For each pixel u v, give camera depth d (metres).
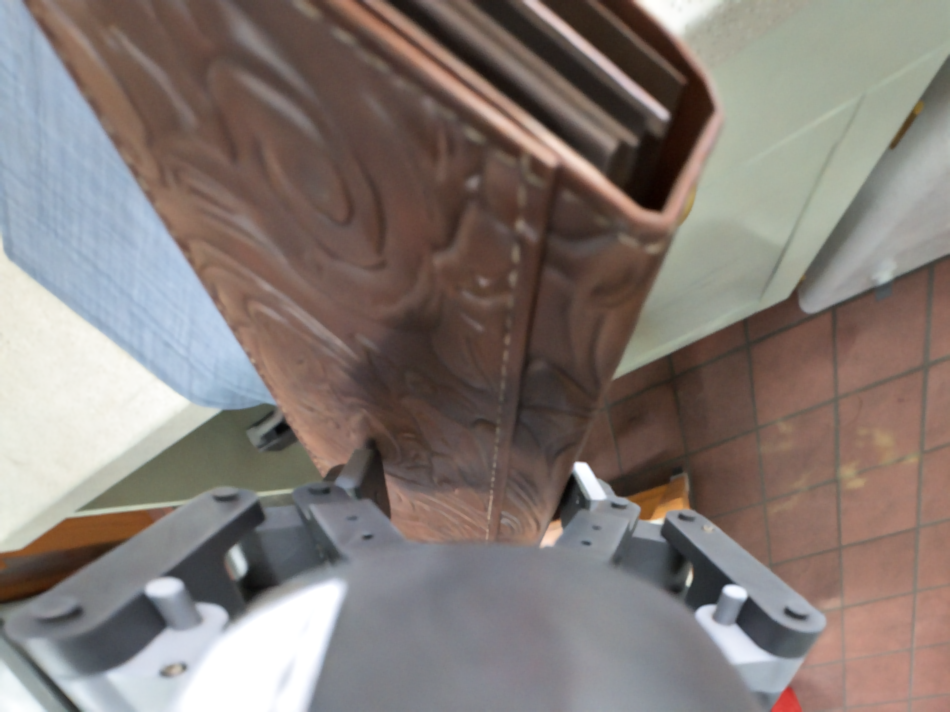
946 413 0.872
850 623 1.124
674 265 0.472
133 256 0.290
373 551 0.070
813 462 0.967
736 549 0.104
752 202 0.400
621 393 0.987
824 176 0.388
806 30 0.228
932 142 0.374
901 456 0.925
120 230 0.284
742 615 0.091
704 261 0.491
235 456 0.774
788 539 1.058
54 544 1.268
